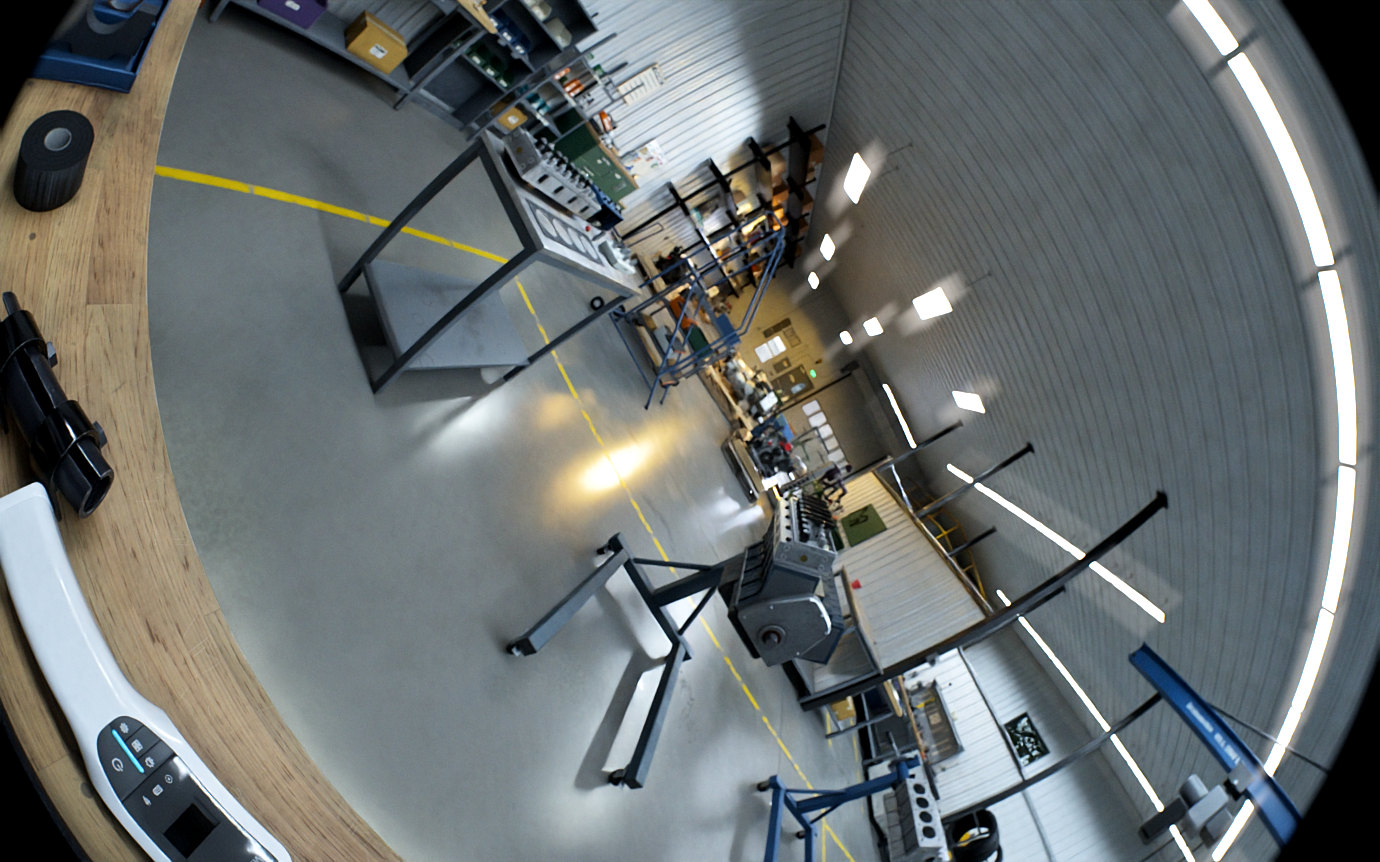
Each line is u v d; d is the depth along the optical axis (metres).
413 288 1.561
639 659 2.067
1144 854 2.027
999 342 5.541
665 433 4.340
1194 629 2.270
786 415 16.877
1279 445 1.079
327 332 1.259
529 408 2.344
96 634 0.058
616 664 1.887
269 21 1.089
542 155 1.206
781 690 3.631
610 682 1.776
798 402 16.685
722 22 3.486
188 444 0.659
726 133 5.929
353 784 0.651
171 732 0.073
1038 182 2.958
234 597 0.644
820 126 6.186
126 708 0.055
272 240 1.096
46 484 0.054
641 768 1.389
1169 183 1.448
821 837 2.601
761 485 6.586
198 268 0.774
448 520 1.461
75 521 0.078
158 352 0.613
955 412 9.069
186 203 0.726
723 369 7.964
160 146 0.585
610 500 2.677
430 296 1.649
